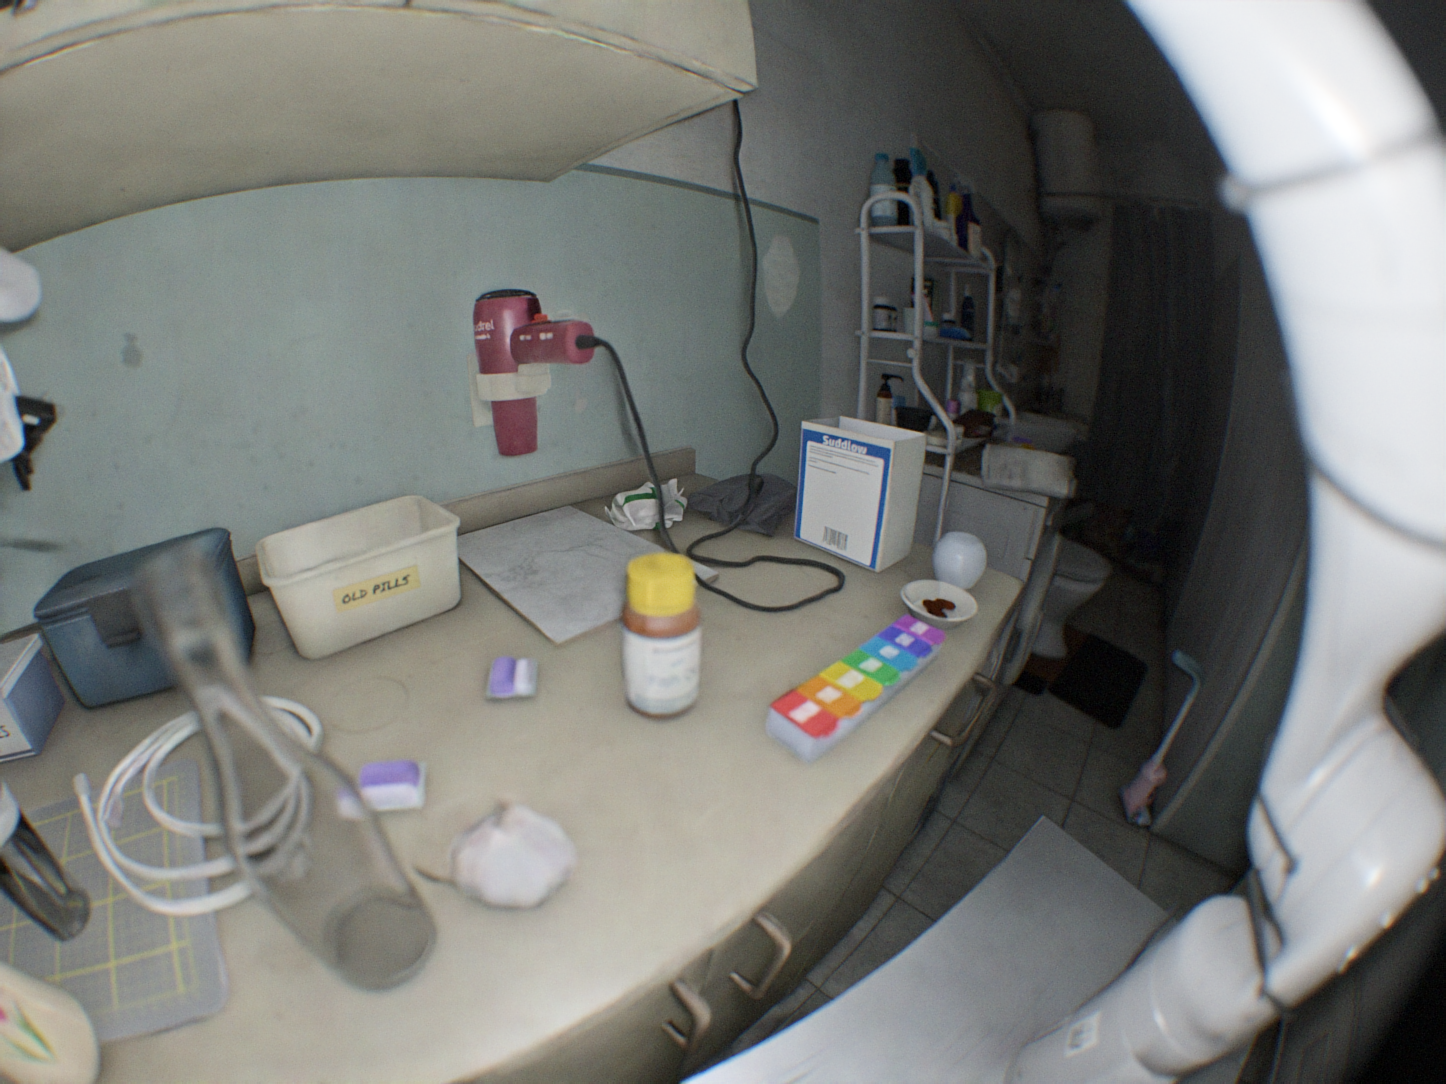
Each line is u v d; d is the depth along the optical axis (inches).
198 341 16.87
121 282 13.57
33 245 9.76
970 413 46.60
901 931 32.15
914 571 21.22
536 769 12.27
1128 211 62.94
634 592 12.87
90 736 10.87
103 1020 3.35
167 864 7.64
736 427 38.82
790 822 10.29
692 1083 8.49
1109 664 57.91
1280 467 23.86
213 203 15.06
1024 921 10.75
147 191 11.53
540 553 24.07
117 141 7.38
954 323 52.87
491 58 10.55
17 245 8.82
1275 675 20.04
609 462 32.49
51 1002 2.41
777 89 31.34
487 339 21.60
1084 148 67.13
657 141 27.30
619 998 6.88
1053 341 94.87
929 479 43.16
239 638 15.46
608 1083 11.78
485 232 23.48
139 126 7.35
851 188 39.97
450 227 22.33
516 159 20.03
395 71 10.17
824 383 44.54
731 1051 25.03
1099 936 8.91
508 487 28.64
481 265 23.99
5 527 12.14
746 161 31.87
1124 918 8.98
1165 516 73.67
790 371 41.01
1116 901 9.75
